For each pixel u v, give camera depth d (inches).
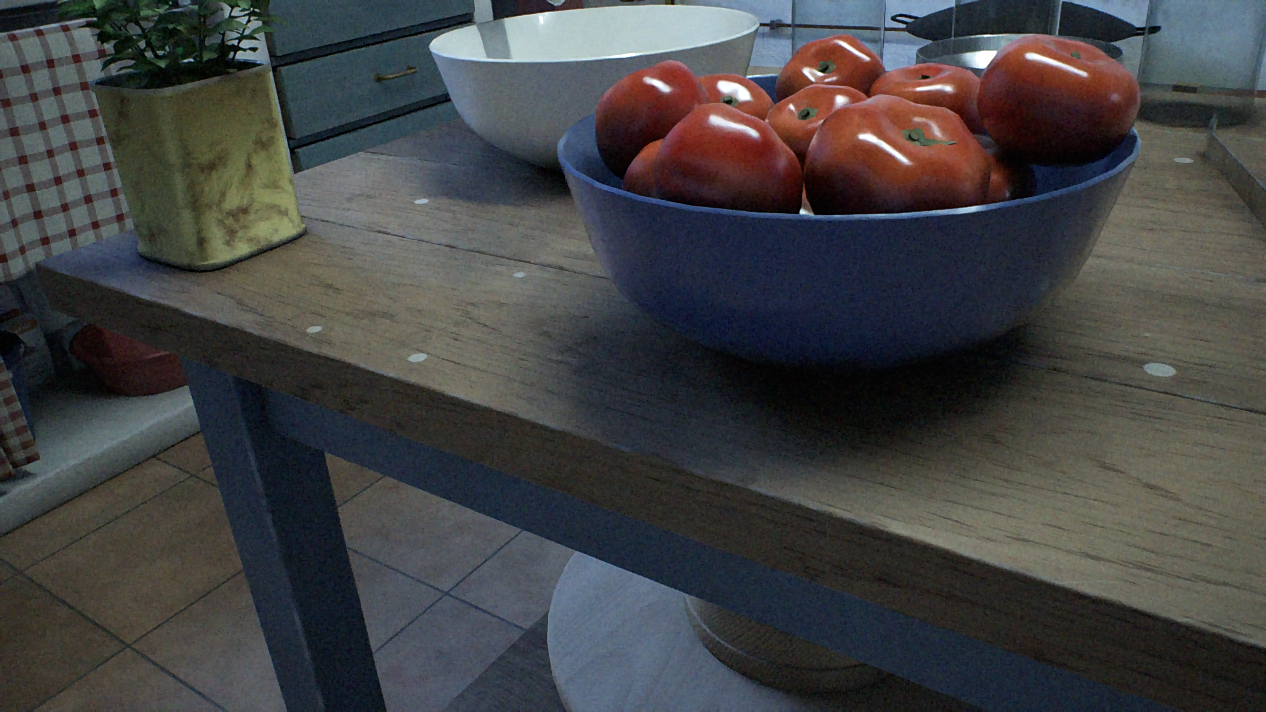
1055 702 16.01
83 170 62.64
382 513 66.79
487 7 93.79
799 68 20.64
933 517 13.86
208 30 24.44
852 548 14.16
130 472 73.59
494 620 56.52
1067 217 14.36
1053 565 12.78
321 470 29.19
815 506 14.30
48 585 61.90
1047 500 14.04
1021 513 13.81
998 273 14.46
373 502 68.04
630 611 35.66
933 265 14.05
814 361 15.76
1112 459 14.84
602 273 22.93
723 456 15.63
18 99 58.40
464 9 90.42
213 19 72.91
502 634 55.44
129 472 73.60
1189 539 13.05
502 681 41.08
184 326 22.90
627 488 16.39
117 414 76.17
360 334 20.73
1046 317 19.35
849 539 14.12
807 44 20.93
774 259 14.26
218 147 24.09
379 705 33.47
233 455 27.56
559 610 35.95
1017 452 15.18
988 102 16.38
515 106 27.39
